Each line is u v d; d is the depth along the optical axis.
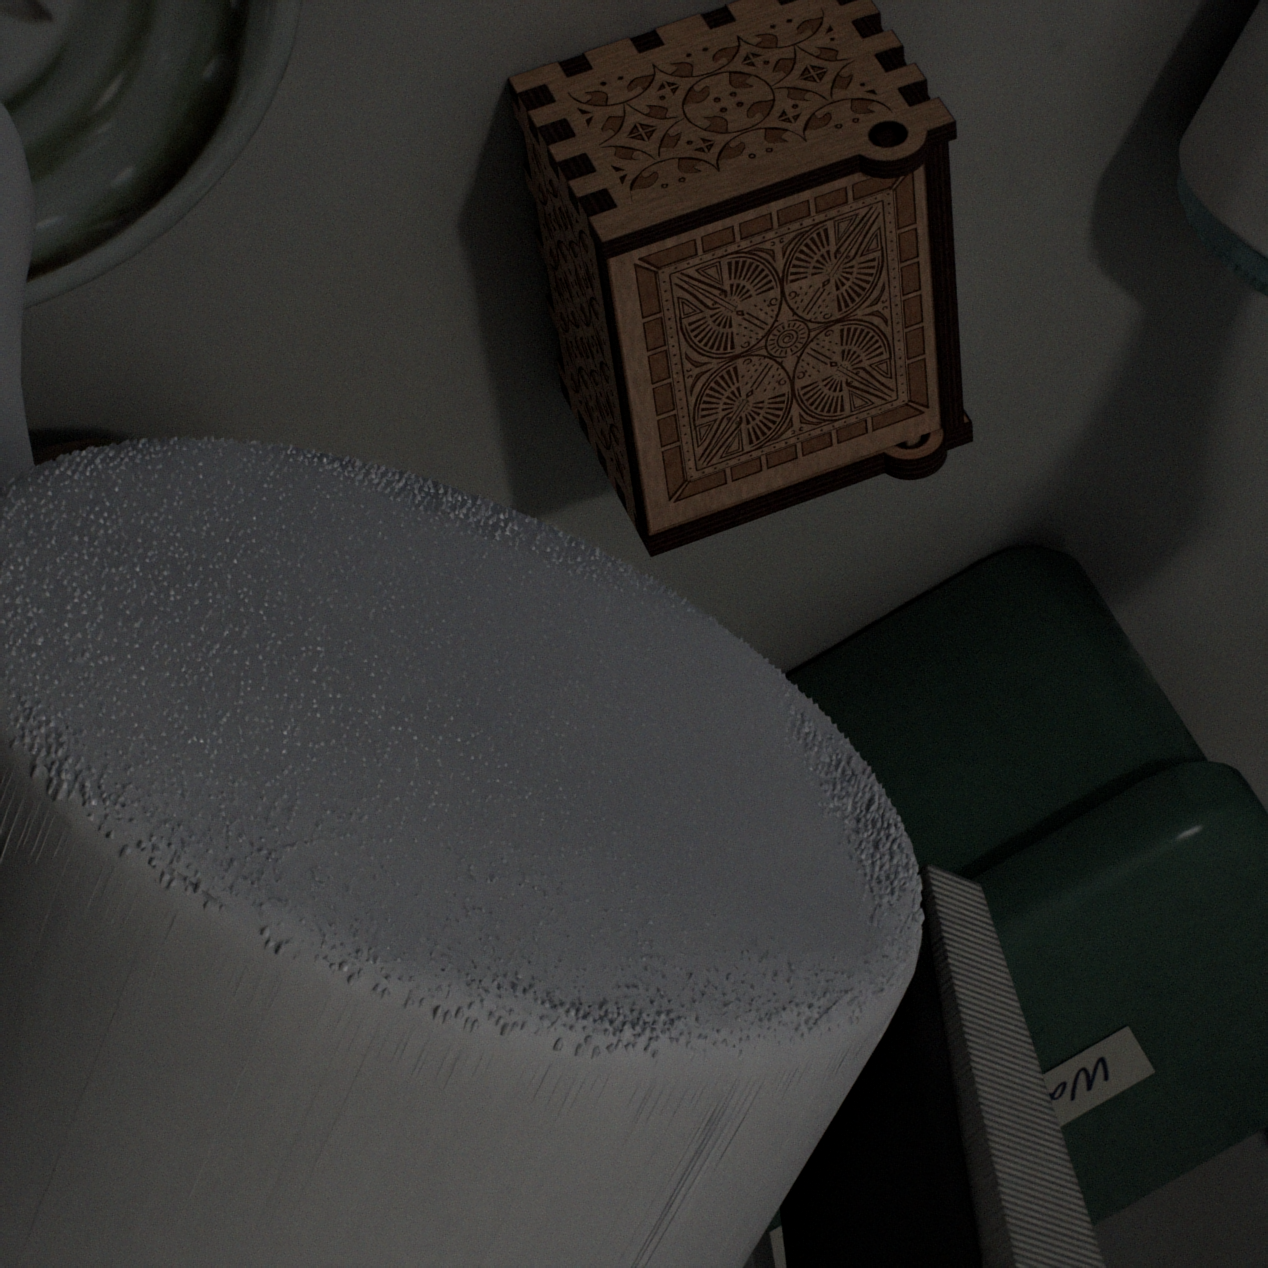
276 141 0.524
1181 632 0.683
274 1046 0.134
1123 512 0.652
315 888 0.136
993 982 0.166
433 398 0.571
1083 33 0.567
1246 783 0.608
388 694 0.150
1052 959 0.604
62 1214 0.140
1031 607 0.633
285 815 0.139
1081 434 0.633
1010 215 0.589
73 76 0.491
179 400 0.552
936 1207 0.156
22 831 0.137
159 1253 0.139
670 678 0.161
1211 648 0.690
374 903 0.136
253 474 0.162
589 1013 0.136
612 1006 0.137
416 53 0.522
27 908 0.137
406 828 0.142
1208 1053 0.643
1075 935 0.601
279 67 0.485
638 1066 0.136
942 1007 0.164
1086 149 0.585
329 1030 0.134
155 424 0.553
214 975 0.134
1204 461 0.650
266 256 0.538
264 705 0.145
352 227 0.540
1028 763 0.616
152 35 0.489
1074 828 0.602
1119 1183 0.663
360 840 0.140
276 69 0.485
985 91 0.568
